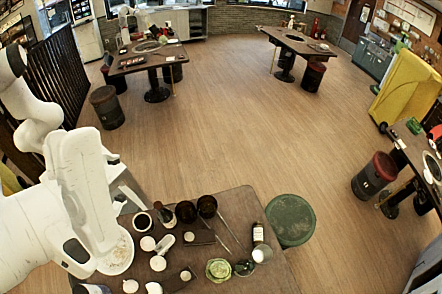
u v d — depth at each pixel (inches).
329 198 58.39
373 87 120.40
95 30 114.50
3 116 27.18
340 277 38.65
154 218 26.44
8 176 37.90
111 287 17.92
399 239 42.62
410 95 58.94
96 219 8.52
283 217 37.39
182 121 82.09
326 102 98.91
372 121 90.75
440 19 47.37
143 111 86.10
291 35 98.42
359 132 83.02
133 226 23.06
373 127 86.91
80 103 86.63
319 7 170.30
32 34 91.03
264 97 97.18
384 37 121.07
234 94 97.56
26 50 92.37
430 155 36.65
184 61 63.26
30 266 3.27
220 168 66.50
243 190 30.60
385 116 80.44
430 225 41.69
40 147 19.00
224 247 23.97
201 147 72.63
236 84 104.56
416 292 18.29
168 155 69.33
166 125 80.08
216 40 157.25
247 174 65.18
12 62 8.56
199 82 104.61
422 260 29.27
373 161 49.75
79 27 105.00
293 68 125.82
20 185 45.08
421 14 65.98
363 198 55.75
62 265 4.94
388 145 77.49
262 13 165.01
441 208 22.86
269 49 148.96
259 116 86.41
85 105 89.46
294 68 126.02
